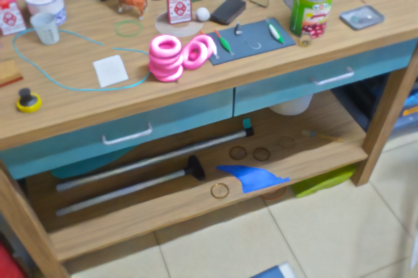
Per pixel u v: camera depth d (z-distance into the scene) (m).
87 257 1.742
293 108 1.897
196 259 1.738
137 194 1.671
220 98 1.195
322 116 1.936
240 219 1.854
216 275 1.696
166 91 1.081
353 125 1.902
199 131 1.877
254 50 1.175
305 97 1.858
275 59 1.160
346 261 1.735
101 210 1.625
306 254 1.753
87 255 1.747
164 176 1.691
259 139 1.849
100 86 1.091
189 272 1.703
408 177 1.997
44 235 1.392
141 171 1.740
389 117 1.620
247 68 1.137
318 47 1.193
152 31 1.236
